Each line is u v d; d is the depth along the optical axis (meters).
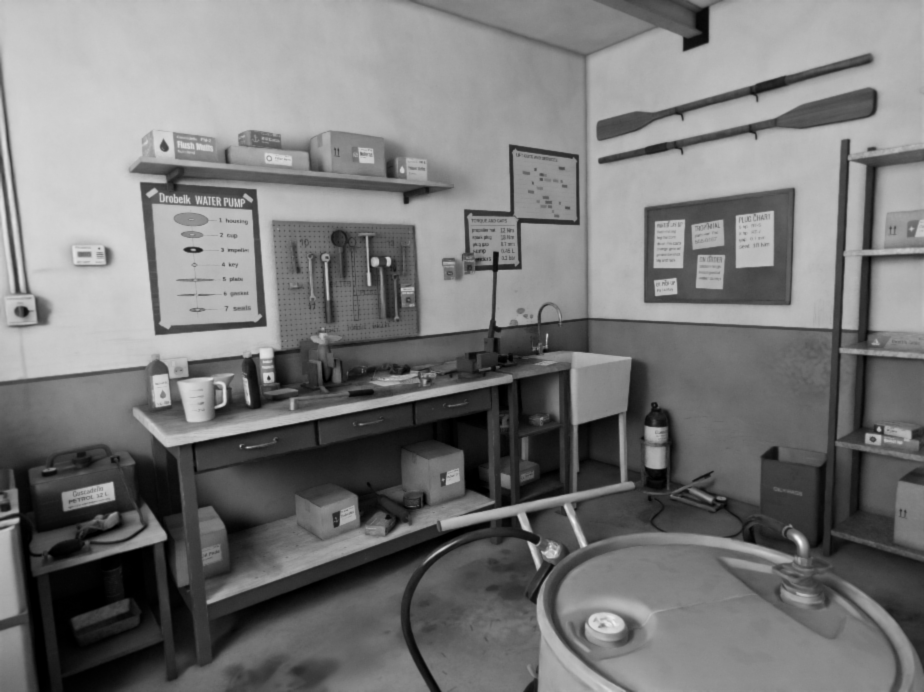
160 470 2.480
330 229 2.962
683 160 3.577
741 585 0.906
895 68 2.706
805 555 0.888
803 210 3.076
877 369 2.886
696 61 3.449
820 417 3.114
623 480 3.757
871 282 2.868
